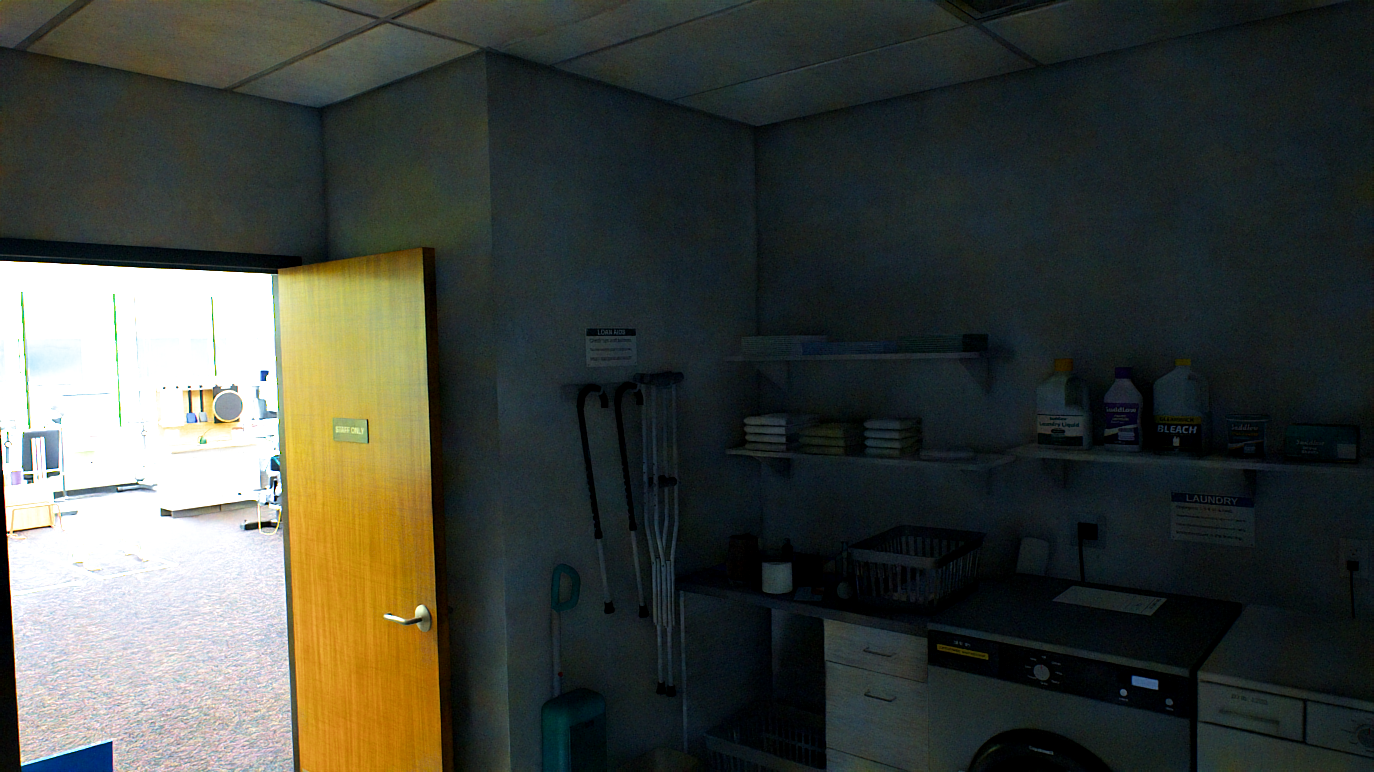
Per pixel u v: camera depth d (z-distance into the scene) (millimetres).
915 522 3618
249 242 3332
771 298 3998
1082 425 3018
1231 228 2881
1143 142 3028
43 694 5012
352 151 3416
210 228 3228
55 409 12034
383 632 3061
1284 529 2832
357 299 3059
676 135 3614
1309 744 2091
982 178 3378
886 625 2974
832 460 3471
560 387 3157
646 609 3376
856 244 3721
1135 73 3033
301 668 3431
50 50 2786
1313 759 2085
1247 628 2535
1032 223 3271
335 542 3229
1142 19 2756
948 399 3505
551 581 3134
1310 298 2759
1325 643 2396
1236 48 2848
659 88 3354
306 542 3359
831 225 3790
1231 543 2922
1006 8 2663
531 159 3049
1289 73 2764
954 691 2630
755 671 3957
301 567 3392
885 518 3701
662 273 3558
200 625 6244
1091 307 3158
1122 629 2554
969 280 3429
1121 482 3125
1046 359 3264
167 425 10686
